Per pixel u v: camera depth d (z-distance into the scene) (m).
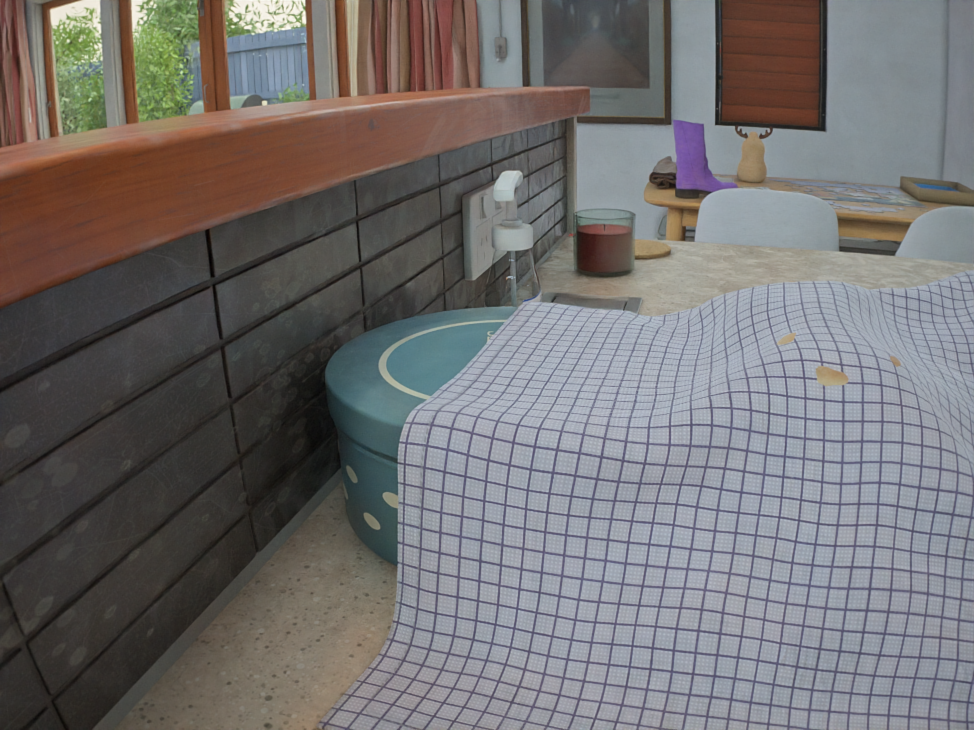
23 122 4.980
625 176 4.030
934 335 0.397
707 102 3.762
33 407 0.232
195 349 0.321
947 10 3.181
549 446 0.316
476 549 0.320
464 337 0.445
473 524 0.321
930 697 0.246
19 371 0.228
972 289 0.426
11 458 0.223
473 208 0.657
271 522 0.391
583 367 0.388
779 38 3.602
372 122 0.403
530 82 3.993
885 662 0.253
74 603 0.252
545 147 0.959
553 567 0.317
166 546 0.307
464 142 0.555
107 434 0.270
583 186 4.119
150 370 0.293
